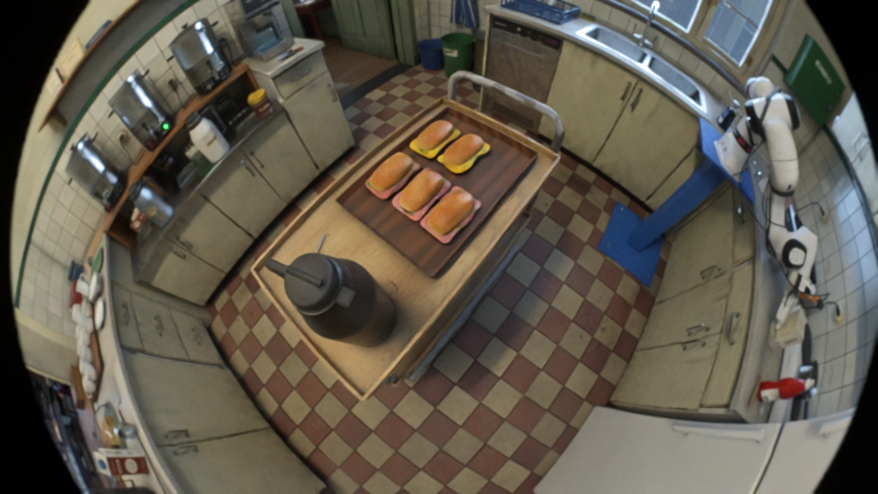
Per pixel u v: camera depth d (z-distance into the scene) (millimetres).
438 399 1188
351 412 1155
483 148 677
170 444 381
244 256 1474
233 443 677
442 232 574
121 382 336
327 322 325
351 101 2071
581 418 1116
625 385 1004
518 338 1300
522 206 614
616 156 1412
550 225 1550
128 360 434
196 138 762
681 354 754
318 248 603
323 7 2018
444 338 1124
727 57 696
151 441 298
